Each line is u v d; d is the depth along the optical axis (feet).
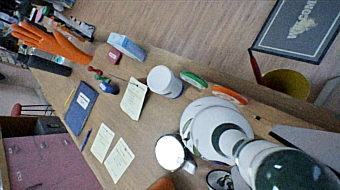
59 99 2.455
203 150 0.251
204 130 0.248
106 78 1.814
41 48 1.748
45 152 4.591
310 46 3.122
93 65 2.116
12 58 9.859
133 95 1.479
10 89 8.795
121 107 1.614
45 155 4.488
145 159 1.323
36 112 8.025
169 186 1.062
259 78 1.857
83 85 2.050
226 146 0.180
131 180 1.356
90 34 2.220
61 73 2.310
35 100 9.108
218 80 1.125
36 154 4.357
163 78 0.959
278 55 3.392
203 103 0.369
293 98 0.870
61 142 5.367
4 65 8.666
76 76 2.313
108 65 1.922
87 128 1.877
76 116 1.979
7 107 7.184
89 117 1.904
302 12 3.320
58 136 5.582
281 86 2.701
